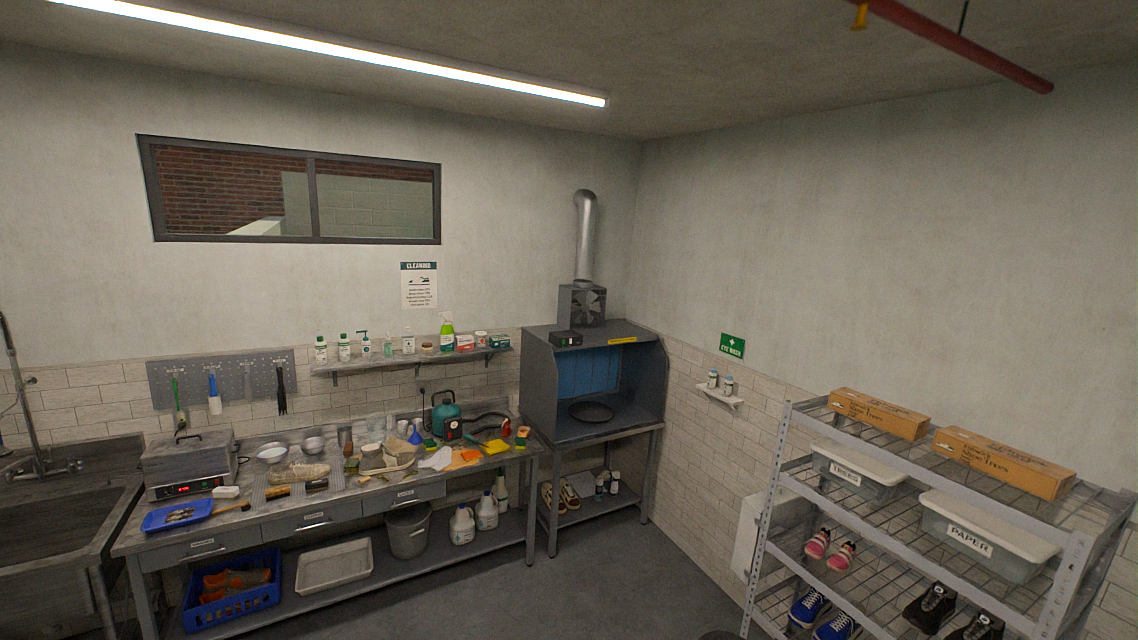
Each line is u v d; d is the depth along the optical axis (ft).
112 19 4.821
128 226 6.857
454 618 8.493
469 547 9.402
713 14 3.875
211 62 6.245
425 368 9.639
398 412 9.587
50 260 6.543
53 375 6.838
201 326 7.596
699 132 9.254
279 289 8.011
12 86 5.977
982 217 5.392
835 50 4.518
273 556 8.501
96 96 6.367
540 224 10.144
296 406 8.590
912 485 6.221
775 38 4.307
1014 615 4.250
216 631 7.306
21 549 6.827
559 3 3.836
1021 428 5.212
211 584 7.733
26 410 6.561
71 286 6.715
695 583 9.628
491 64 5.611
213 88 6.941
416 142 8.504
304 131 7.627
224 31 4.429
